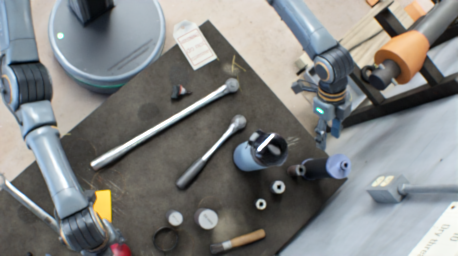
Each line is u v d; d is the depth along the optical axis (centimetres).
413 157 110.3
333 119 104.7
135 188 116.4
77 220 74.5
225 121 123.4
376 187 100.0
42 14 204.8
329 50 88.3
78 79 188.3
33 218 110.3
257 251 120.8
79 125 115.5
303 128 127.7
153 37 187.7
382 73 116.0
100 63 182.0
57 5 181.2
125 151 115.1
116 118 117.6
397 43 116.5
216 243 118.9
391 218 92.1
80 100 203.7
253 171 123.3
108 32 184.2
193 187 119.5
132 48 185.4
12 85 77.7
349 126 192.3
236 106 124.5
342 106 93.9
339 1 237.1
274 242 122.0
